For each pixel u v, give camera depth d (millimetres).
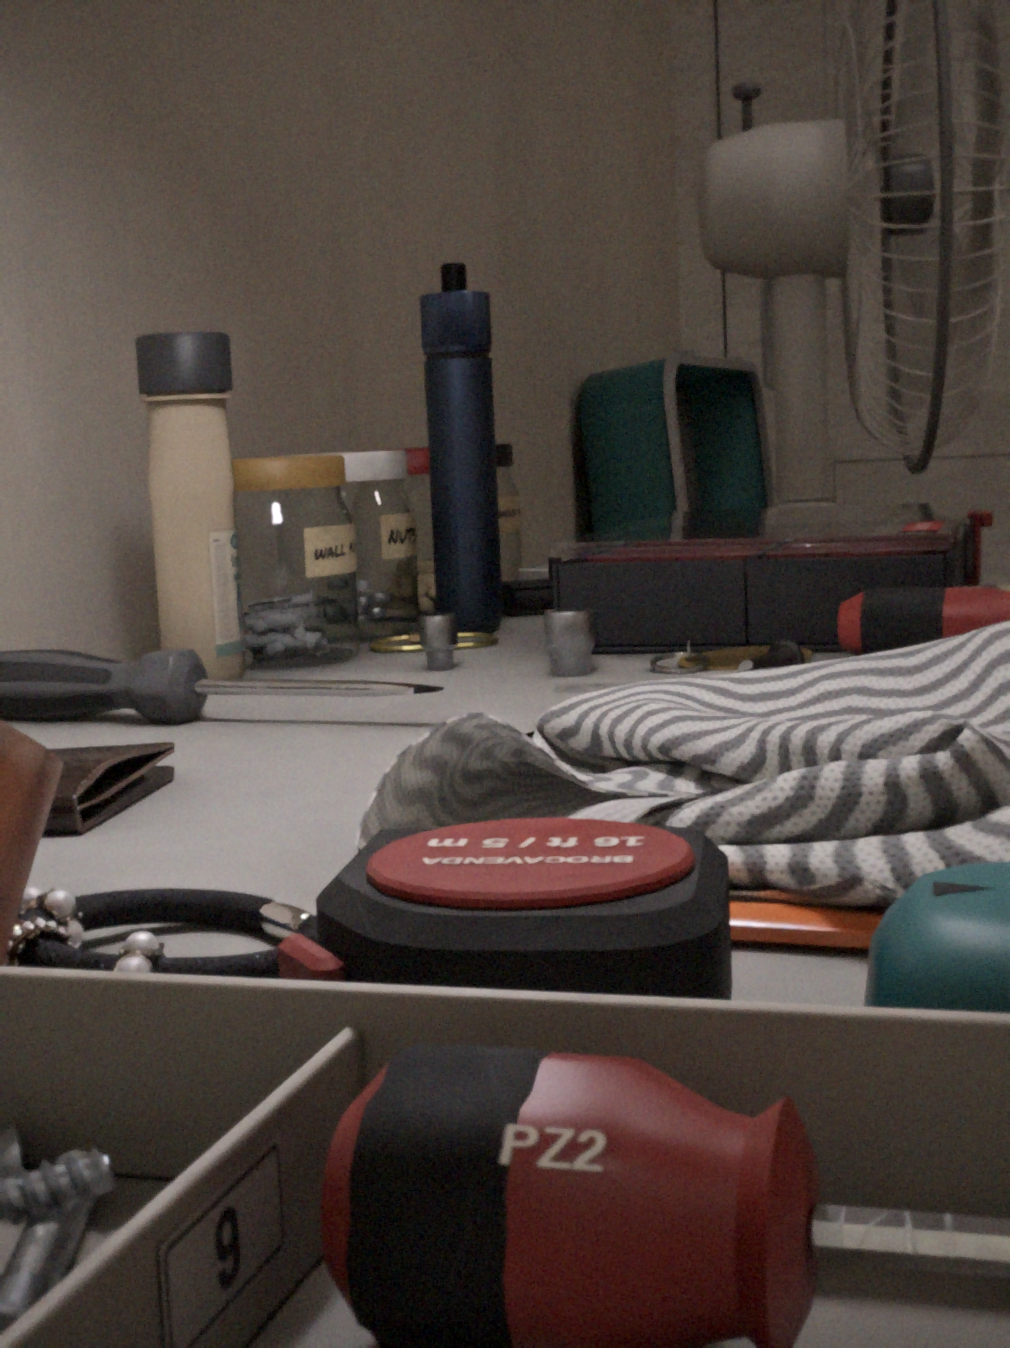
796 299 1351
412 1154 183
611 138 1897
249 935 380
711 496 2170
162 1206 182
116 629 877
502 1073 191
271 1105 208
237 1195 196
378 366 1226
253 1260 200
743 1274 176
